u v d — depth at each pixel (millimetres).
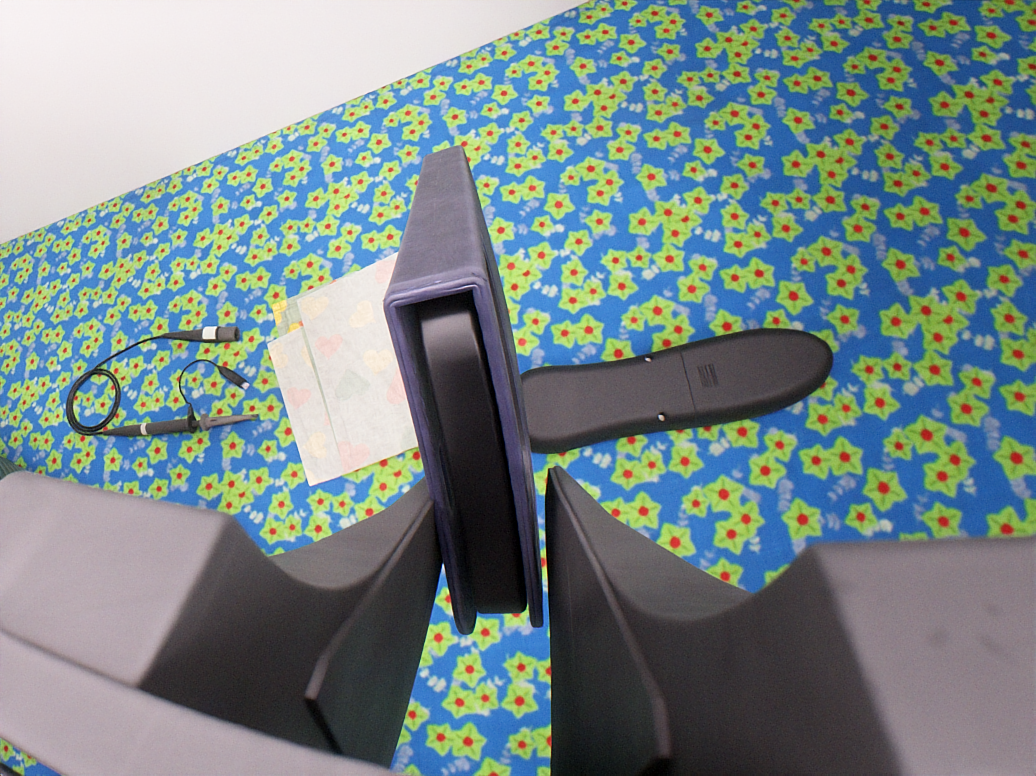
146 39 555
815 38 293
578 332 346
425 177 167
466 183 139
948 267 185
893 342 197
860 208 237
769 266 270
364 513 381
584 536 60
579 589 57
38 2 527
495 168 452
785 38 311
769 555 200
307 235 548
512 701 251
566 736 52
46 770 394
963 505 139
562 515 73
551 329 360
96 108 635
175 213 678
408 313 92
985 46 196
